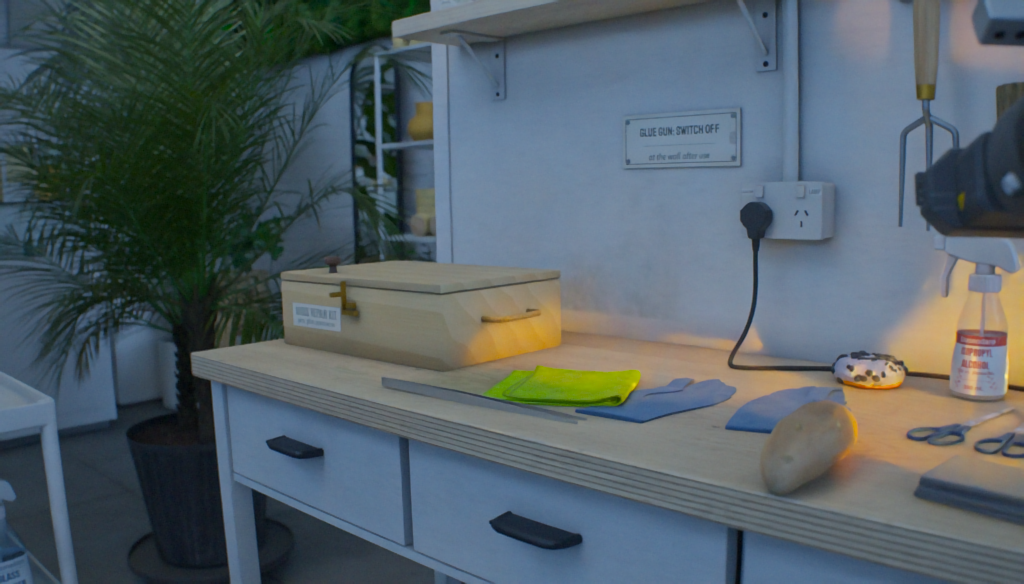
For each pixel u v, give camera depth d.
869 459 0.705
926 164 0.933
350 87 4.202
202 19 2.307
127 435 2.439
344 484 1.065
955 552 0.538
